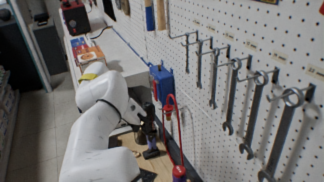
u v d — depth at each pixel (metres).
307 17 0.370
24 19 3.367
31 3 4.782
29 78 4.039
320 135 0.408
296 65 0.414
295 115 0.447
